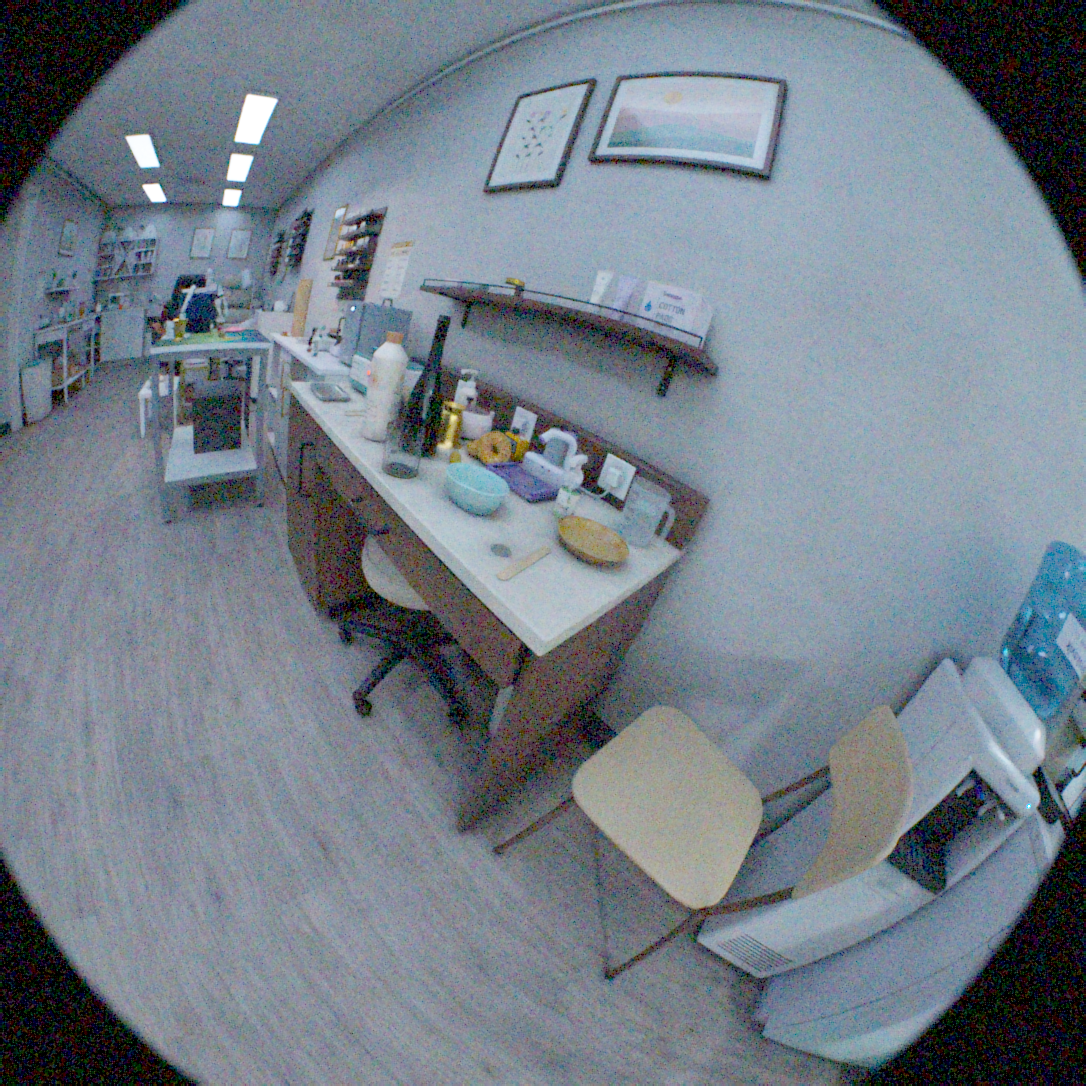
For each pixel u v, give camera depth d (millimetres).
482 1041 333
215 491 1634
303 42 583
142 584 949
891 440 506
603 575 621
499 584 511
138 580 949
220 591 1143
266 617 1158
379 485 671
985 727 213
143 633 809
